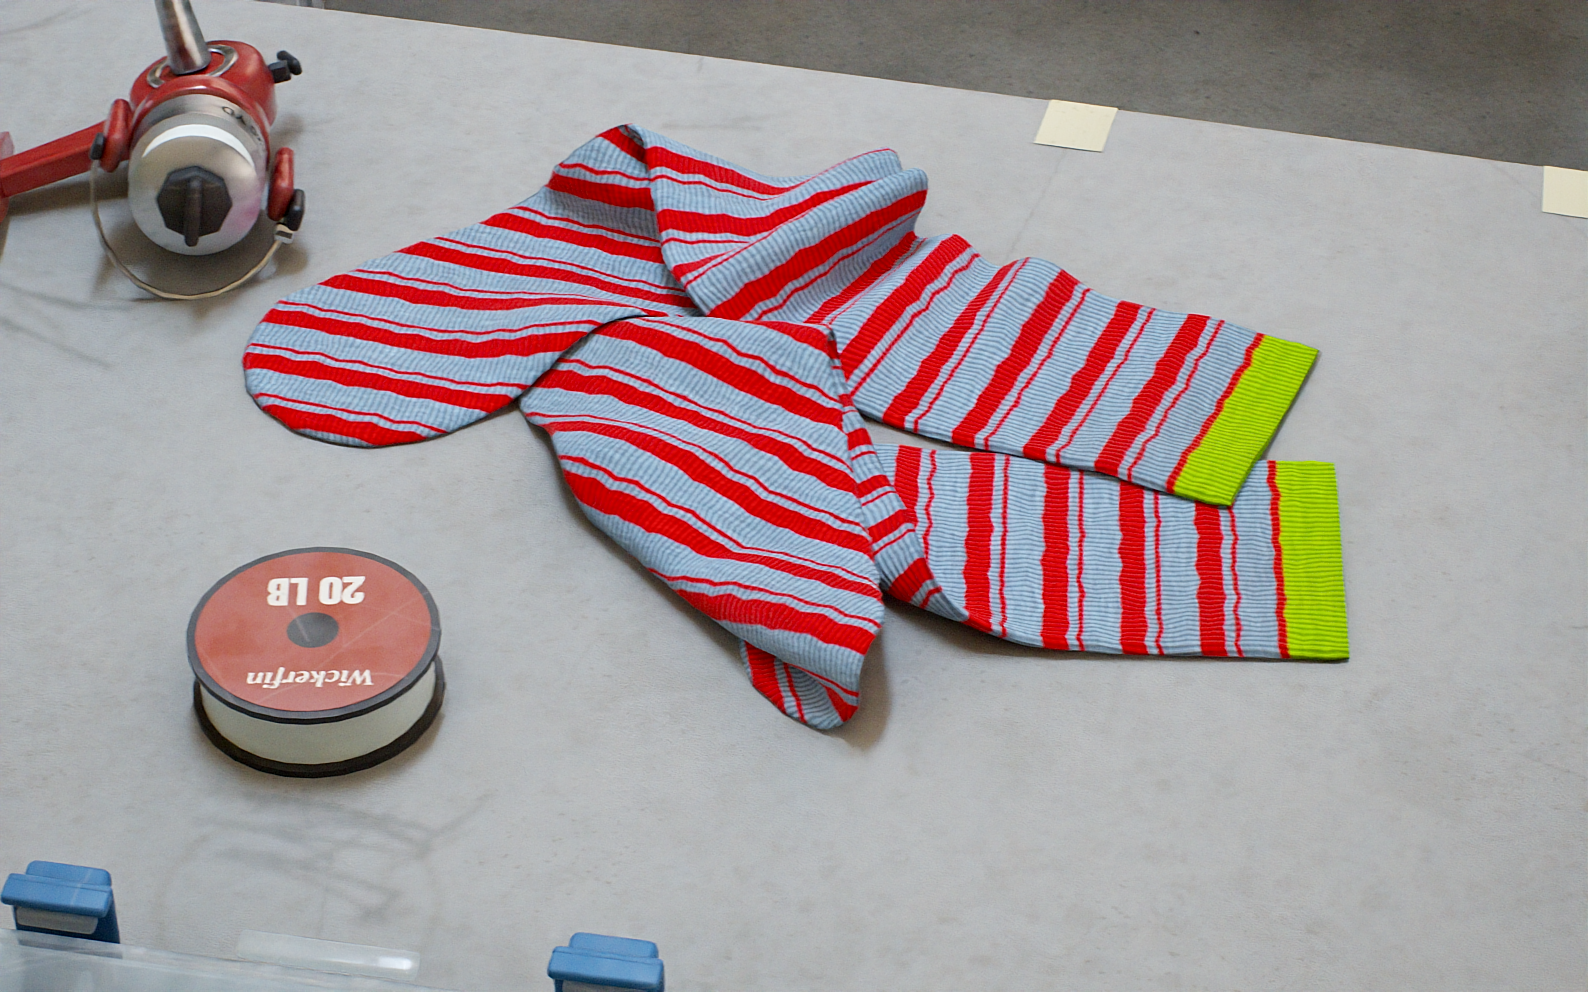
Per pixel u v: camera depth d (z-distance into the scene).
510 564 1.285
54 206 1.431
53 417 1.343
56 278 1.400
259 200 1.379
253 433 1.335
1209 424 1.329
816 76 1.487
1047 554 1.281
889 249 1.396
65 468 1.323
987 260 1.402
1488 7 2.847
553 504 1.307
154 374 1.359
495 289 1.384
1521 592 1.271
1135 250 1.406
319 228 1.420
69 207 1.431
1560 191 1.430
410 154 1.452
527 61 1.496
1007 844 1.191
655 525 1.276
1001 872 1.182
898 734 1.226
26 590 1.278
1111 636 1.252
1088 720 1.230
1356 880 1.178
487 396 1.342
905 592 1.260
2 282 1.398
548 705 1.237
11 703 1.239
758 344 1.332
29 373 1.360
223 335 1.375
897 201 1.381
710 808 1.203
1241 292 1.388
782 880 1.180
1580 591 1.271
